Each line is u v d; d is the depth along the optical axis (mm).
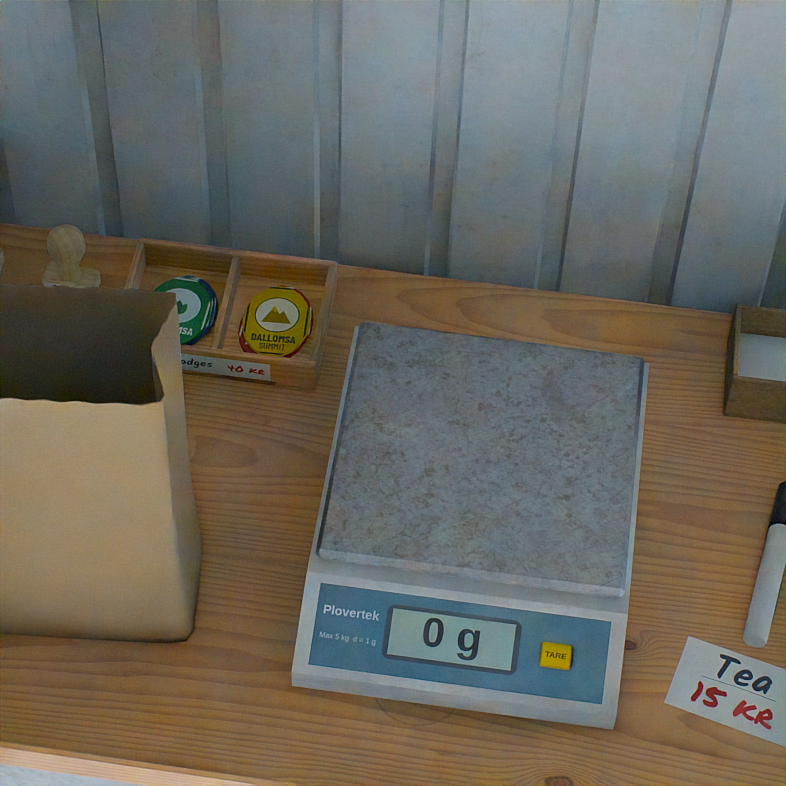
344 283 1553
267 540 1413
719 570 1408
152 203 1561
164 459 1199
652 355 1520
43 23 1426
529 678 1317
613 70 1387
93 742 1316
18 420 1168
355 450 1384
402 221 1537
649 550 1416
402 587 1335
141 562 1280
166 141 1504
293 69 1428
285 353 1494
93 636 1355
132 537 1260
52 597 1315
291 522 1422
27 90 1481
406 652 1323
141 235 1592
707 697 1347
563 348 1442
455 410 1407
